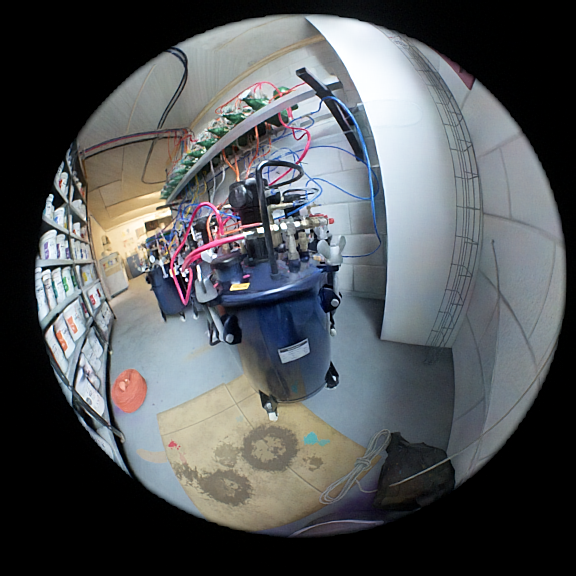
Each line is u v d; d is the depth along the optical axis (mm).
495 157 107
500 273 211
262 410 452
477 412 121
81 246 525
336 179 870
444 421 232
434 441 184
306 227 320
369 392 467
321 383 429
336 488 146
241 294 258
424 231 446
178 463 153
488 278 283
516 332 106
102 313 806
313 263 351
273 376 344
